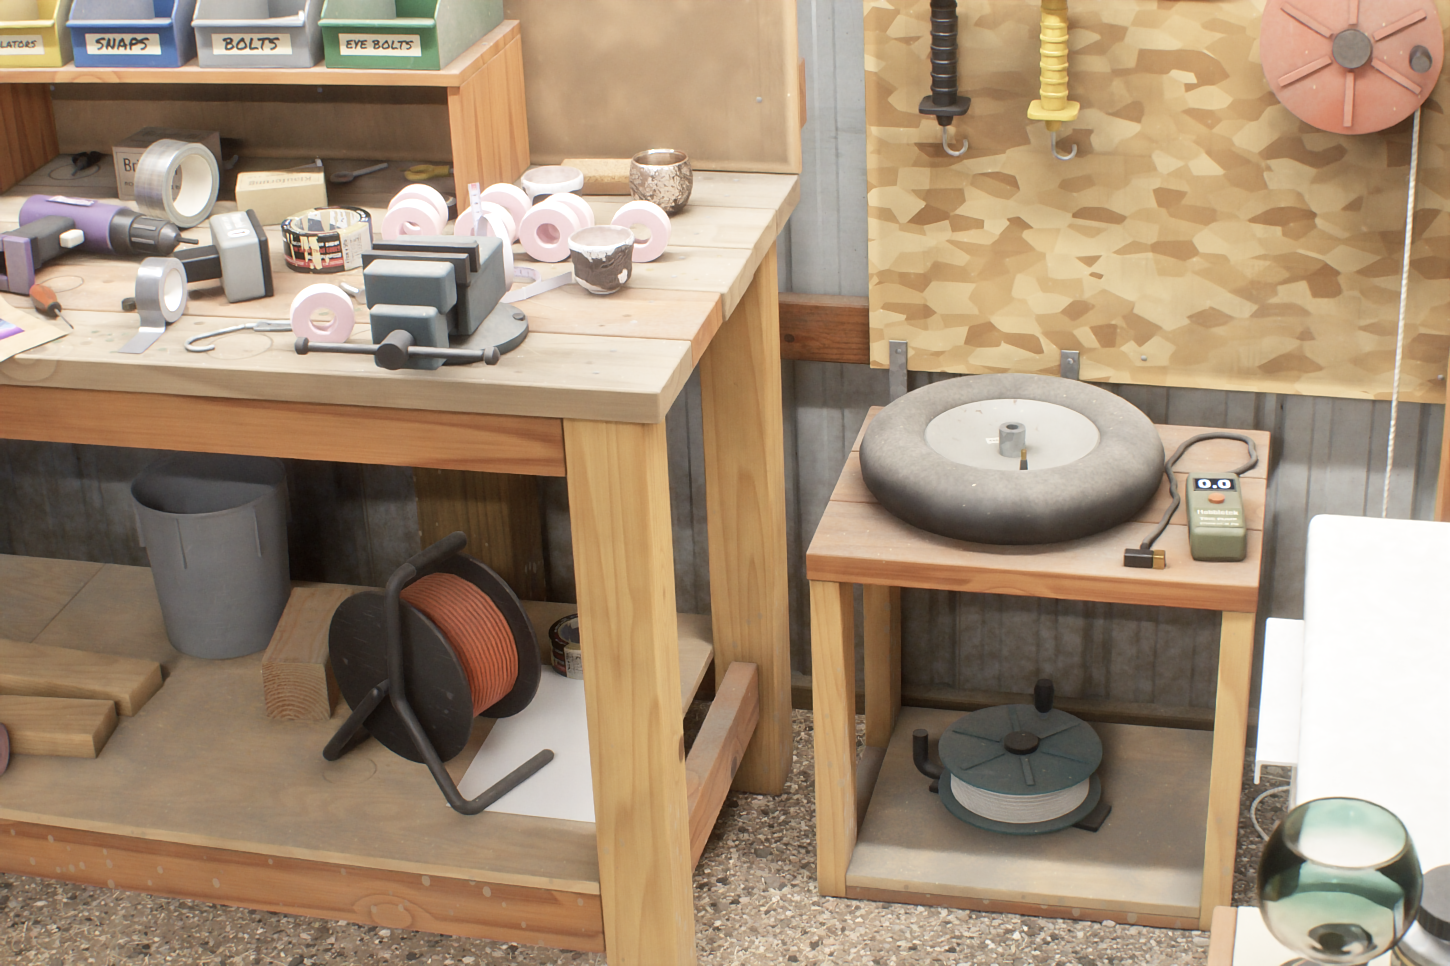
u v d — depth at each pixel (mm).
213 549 3219
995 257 3170
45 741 3081
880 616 3349
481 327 2546
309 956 3077
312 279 2780
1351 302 3079
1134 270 3132
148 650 3339
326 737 3115
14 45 2950
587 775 3010
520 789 2986
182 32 2908
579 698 3179
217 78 2897
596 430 2528
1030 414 3113
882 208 3177
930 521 2913
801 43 3160
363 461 2613
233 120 3190
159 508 3354
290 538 3713
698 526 3530
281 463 3323
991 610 3483
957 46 2986
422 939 3105
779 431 3193
